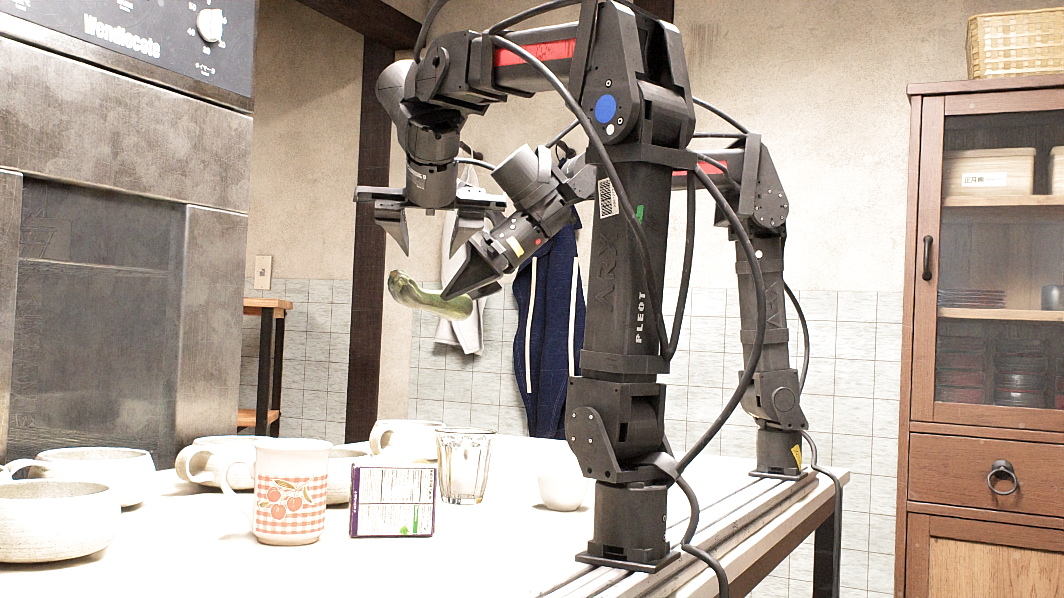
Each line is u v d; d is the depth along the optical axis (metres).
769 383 1.346
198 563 0.871
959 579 2.130
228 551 0.920
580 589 0.721
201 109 1.645
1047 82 2.079
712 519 1.027
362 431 3.267
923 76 2.576
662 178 0.826
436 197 1.078
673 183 1.315
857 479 2.599
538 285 2.914
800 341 2.676
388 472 1.007
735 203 1.374
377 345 3.256
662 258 0.832
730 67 2.794
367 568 0.877
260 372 3.029
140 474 1.086
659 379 2.840
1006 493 2.057
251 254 3.505
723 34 2.807
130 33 1.506
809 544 2.644
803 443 2.661
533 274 2.912
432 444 1.555
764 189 1.335
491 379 3.072
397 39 3.152
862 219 2.625
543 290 2.911
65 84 1.408
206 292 1.668
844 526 2.608
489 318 3.084
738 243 1.381
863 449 2.596
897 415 2.564
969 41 2.267
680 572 0.864
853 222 2.634
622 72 0.797
